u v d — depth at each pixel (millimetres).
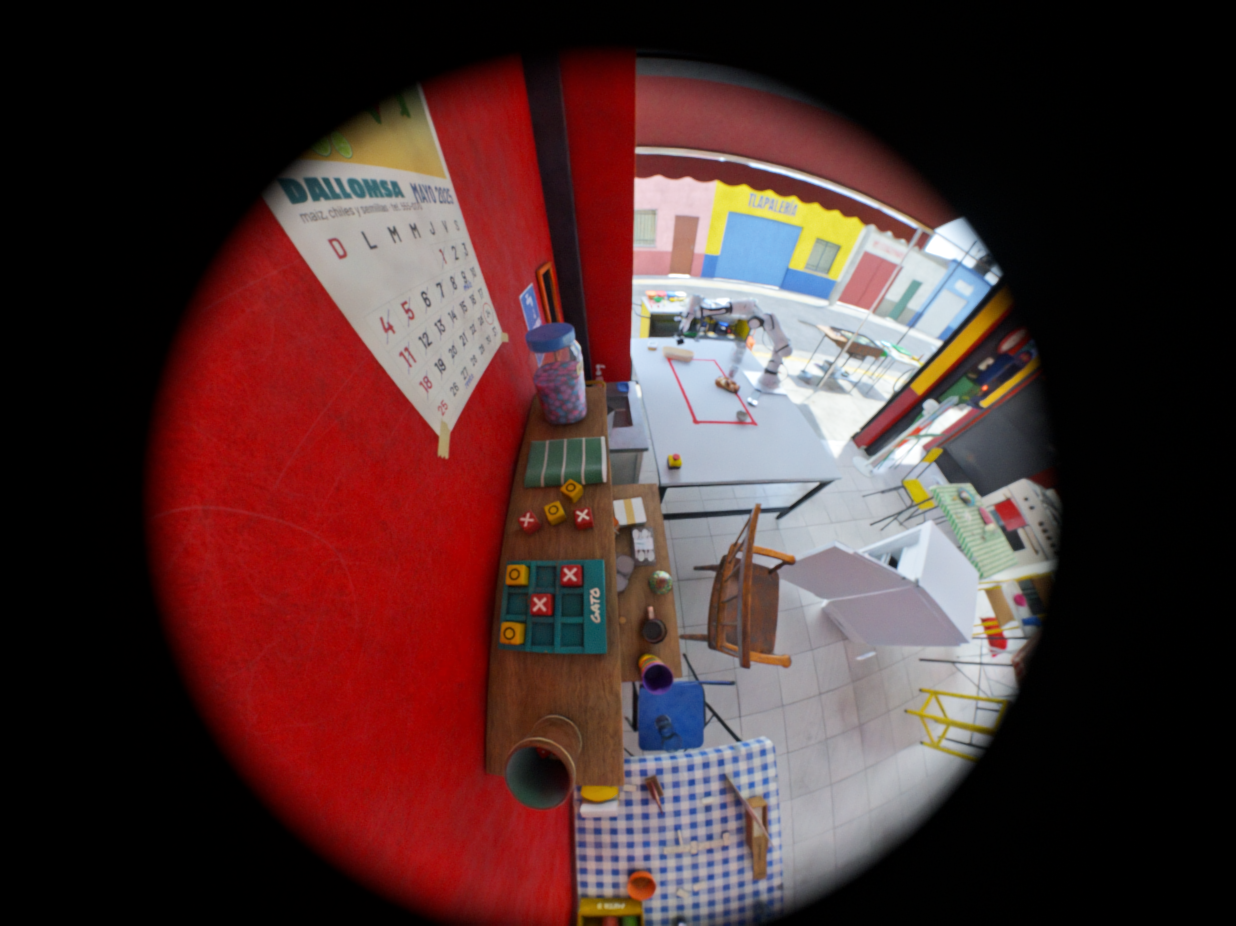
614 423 1425
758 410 1431
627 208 659
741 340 2367
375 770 88
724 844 376
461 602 249
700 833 414
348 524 122
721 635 851
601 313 1117
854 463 1996
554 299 786
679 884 315
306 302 74
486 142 188
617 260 866
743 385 1588
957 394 982
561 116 324
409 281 150
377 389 143
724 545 1697
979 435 1296
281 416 76
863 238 3600
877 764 703
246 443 59
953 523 867
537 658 282
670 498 1940
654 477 2058
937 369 1061
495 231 291
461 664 225
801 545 1627
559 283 882
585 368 1330
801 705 1049
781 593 1461
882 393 2766
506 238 338
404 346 164
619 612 764
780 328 1180
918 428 1655
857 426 2320
